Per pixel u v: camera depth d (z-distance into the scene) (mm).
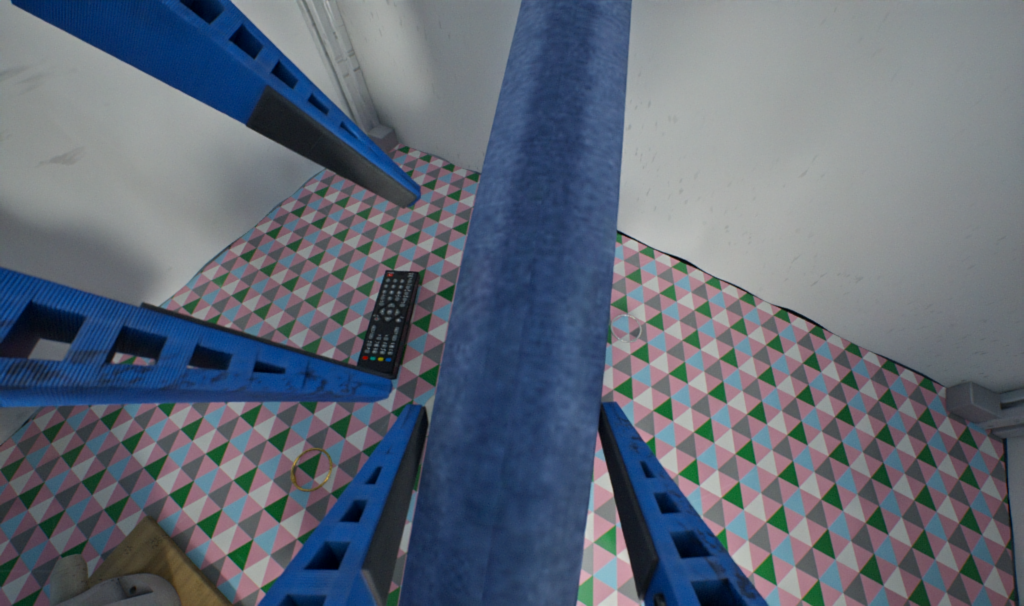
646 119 411
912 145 288
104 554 344
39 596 323
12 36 285
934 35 234
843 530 371
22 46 293
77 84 334
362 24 498
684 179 443
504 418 76
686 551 59
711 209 461
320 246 558
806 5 261
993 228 299
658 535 56
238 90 69
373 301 509
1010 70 224
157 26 57
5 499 365
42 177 339
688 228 504
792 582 347
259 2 440
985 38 221
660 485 66
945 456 409
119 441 403
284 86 71
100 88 349
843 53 270
